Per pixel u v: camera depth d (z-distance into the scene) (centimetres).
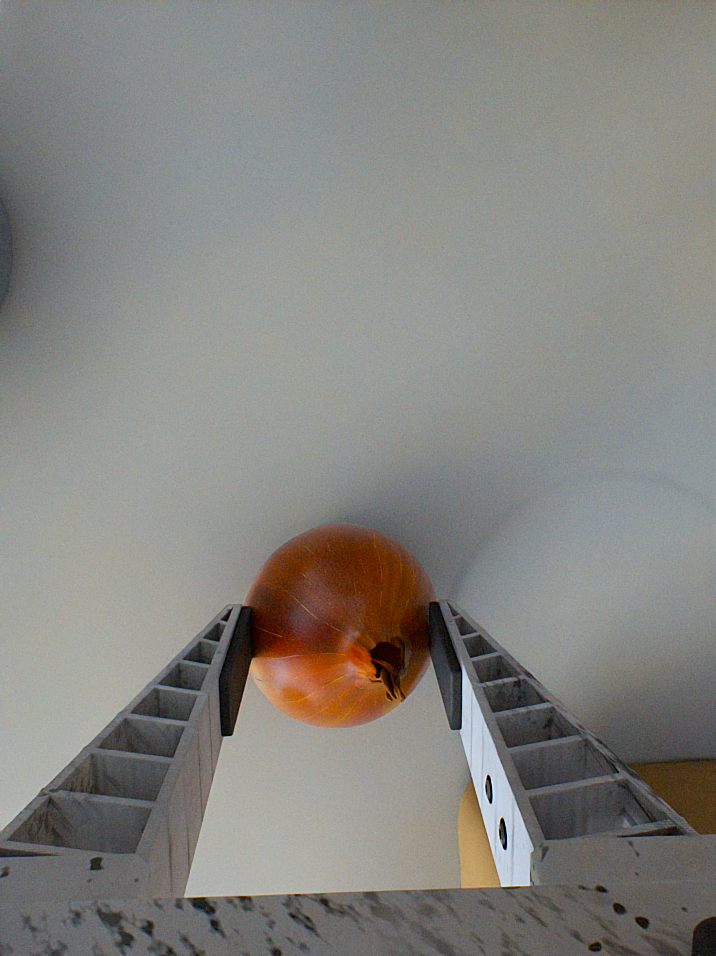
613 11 18.8
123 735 11.0
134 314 18.0
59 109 17.7
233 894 18.6
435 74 18.4
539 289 18.8
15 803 18.1
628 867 7.4
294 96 18.2
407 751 18.9
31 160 17.7
